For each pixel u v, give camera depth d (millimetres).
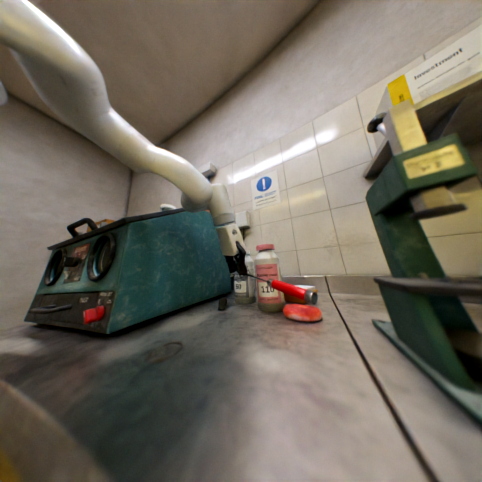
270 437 120
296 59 1005
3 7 213
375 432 125
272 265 437
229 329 309
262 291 426
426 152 211
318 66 915
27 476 154
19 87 1363
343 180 709
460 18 663
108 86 1300
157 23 1026
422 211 207
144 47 1108
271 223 850
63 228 1438
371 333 271
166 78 1241
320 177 764
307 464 107
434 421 137
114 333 351
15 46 218
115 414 154
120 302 341
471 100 410
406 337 208
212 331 306
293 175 841
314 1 997
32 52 223
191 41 1081
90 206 1614
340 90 819
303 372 179
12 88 1374
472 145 556
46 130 1501
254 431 124
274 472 104
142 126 1585
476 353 203
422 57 677
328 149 774
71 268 503
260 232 874
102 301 361
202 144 1368
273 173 909
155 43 1091
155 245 431
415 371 187
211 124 1354
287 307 359
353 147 719
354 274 618
